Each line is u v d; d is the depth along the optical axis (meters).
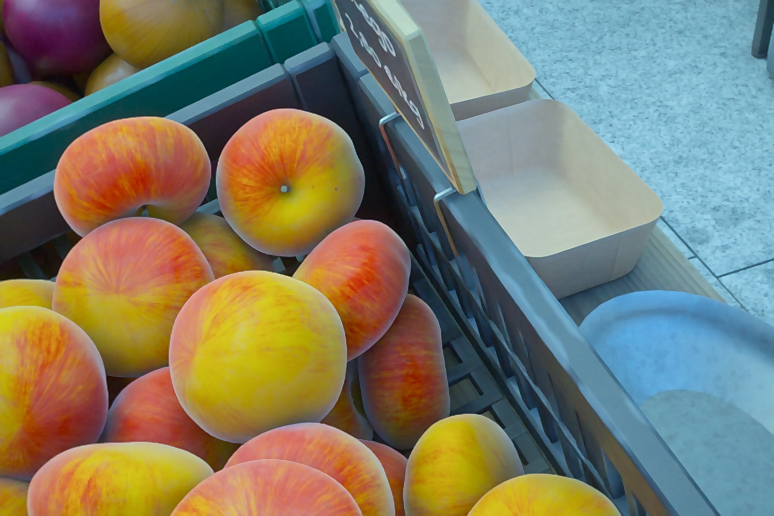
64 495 0.477
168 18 0.741
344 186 0.607
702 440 0.759
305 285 0.541
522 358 0.571
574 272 0.832
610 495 0.523
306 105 0.654
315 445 0.496
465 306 0.654
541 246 0.894
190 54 0.669
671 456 0.442
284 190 0.606
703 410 0.776
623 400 0.462
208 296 0.527
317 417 0.536
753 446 0.755
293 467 0.463
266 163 0.600
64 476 0.481
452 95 1.032
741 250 2.128
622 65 2.541
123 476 0.478
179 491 0.484
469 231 0.537
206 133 0.641
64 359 0.535
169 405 0.552
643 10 2.691
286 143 0.600
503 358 0.619
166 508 0.479
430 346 0.601
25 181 0.670
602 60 2.556
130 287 0.574
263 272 0.538
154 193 0.590
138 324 0.573
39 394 0.526
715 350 0.793
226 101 0.636
